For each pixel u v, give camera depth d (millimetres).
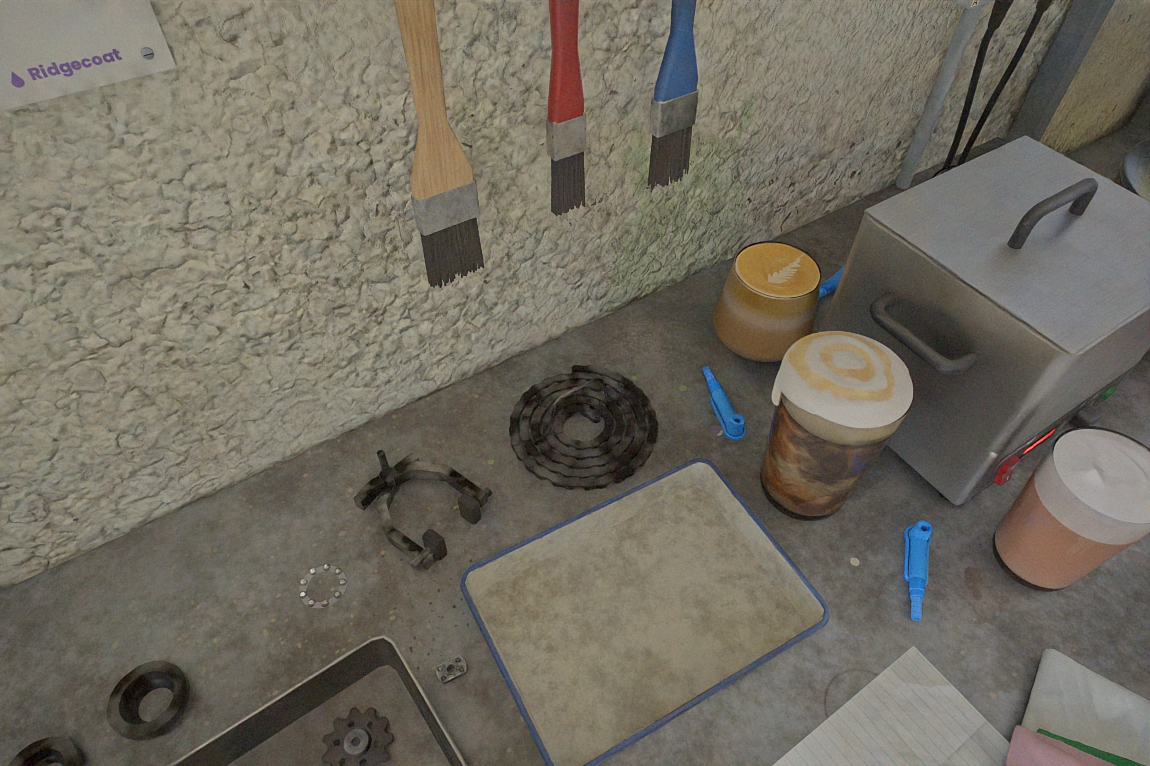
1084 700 488
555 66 452
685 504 590
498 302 642
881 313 530
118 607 530
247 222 468
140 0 357
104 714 484
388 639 484
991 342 491
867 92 746
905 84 770
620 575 550
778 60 642
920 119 829
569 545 563
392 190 511
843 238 811
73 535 552
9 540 522
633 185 640
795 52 646
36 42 345
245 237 472
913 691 501
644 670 506
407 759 468
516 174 563
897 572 558
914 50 737
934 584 552
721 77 618
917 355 514
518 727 483
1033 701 488
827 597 544
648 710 489
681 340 708
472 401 656
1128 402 668
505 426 639
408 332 605
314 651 512
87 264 428
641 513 584
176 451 551
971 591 549
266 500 588
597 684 499
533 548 542
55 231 406
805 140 737
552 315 693
